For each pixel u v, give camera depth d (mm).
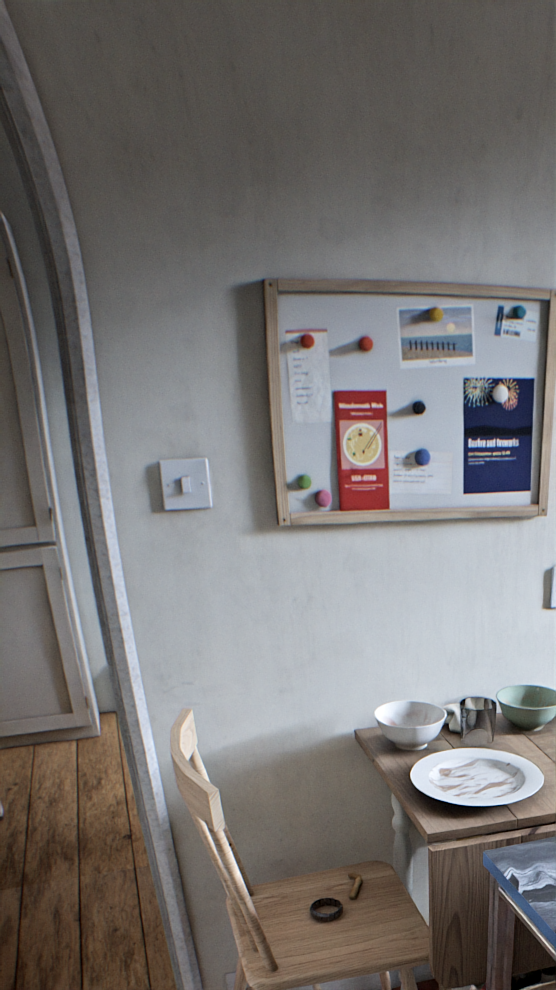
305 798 1946
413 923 1795
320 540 1674
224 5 1225
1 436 2927
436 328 1541
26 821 3016
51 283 1313
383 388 1564
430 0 1300
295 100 1286
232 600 1669
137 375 1406
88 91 1209
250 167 1304
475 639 1906
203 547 1599
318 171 1340
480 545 1801
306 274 1420
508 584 1870
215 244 1342
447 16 1314
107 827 2998
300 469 1583
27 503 3083
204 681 1728
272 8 1242
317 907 1826
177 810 1846
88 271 1295
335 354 1502
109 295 1323
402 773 1710
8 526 3096
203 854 1922
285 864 2015
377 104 1325
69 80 1201
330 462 1597
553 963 1768
